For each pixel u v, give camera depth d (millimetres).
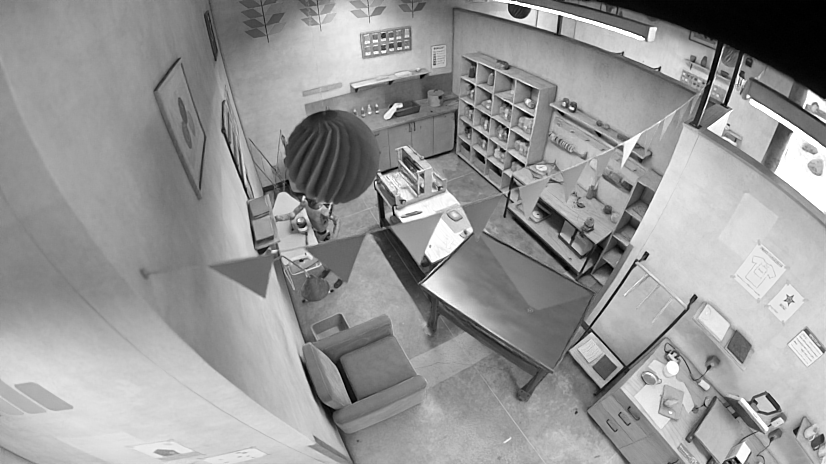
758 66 3002
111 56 585
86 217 390
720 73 3707
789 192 1027
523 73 3947
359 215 4676
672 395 1636
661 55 4669
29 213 312
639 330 2338
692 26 323
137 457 818
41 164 299
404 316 3376
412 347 3082
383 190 3899
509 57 4189
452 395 2656
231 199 1938
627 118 2878
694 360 1785
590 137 3388
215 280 1036
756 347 1252
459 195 4926
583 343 2773
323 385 2025
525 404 2504
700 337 1735
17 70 240
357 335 2617
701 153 1573
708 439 1196
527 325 2158
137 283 500
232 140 2709
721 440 1141
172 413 733
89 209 405
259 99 4357
